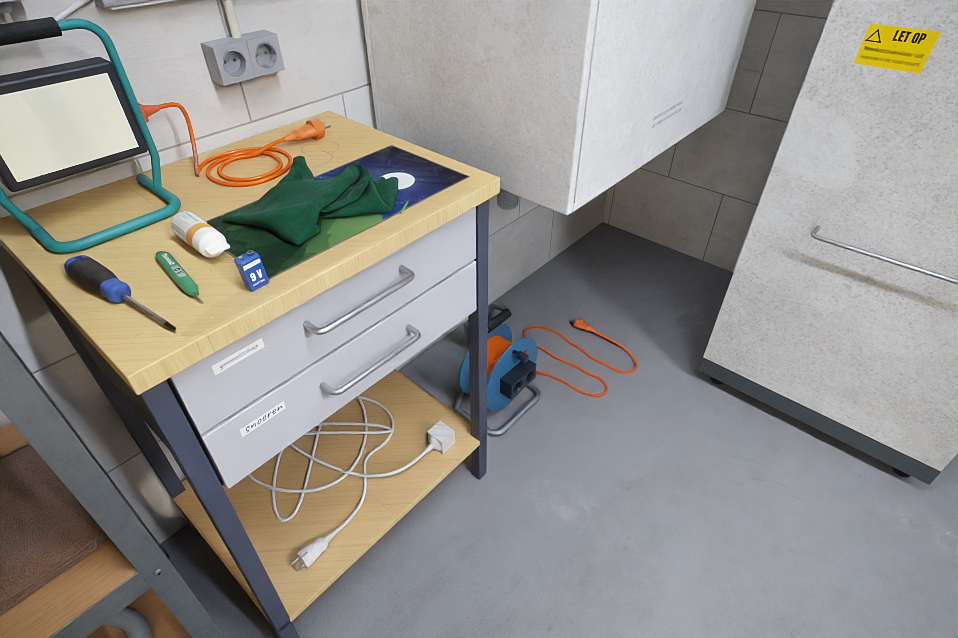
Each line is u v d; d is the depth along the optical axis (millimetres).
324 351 836
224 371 714
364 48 1211
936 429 1349
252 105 1080
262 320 699
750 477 1505
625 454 1563
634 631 1216
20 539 793
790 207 1319
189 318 670
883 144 1143
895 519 1413
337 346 852
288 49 1086
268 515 1248
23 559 770
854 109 1146
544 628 1222
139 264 758
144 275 739
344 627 1228
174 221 780
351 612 1251
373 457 1361
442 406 1482
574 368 1821
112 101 791
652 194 2286
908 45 1047
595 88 921
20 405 572
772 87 1812
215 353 692
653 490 1476
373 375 951
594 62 886
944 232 1148
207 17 958
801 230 1328
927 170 1117
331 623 1235
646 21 952
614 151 1071
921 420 1361
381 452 1372
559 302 2085
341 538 1204
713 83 1299
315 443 1387
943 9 996
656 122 1157
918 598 1270
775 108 1835
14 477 864
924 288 1219
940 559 1337
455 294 1033
